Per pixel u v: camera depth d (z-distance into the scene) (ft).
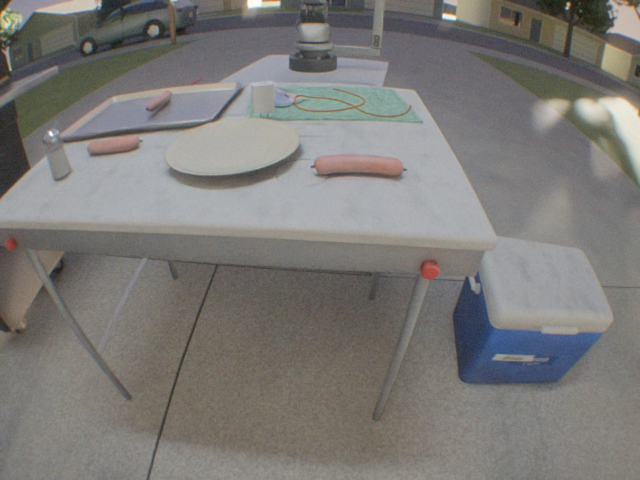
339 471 2.538
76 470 2.176
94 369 3.047
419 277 1.731
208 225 1.260
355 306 3.904
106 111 2.384
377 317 3.794
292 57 3.638
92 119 2.265
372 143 1.791
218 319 3.694
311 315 3.793
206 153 1.631
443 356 3.415
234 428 2.789
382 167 1.480
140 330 3.497
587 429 2.592
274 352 3.424
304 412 2.953
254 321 3.701
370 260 1.359
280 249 1.344
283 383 3.168
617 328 3.558
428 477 2.470
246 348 3.441
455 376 3.233
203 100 2.361
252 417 2.885
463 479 2.424
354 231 1.251
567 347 2.621
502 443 2.645
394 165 1.467
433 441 2.728
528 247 3.010
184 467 2.448
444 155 1.738
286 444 2.711
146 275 4.125
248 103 2.275
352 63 4.107
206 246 1.353
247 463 2.550
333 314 3.812
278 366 3.306
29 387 2.693
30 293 3.238
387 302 3.956
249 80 3.352
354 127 1.952
